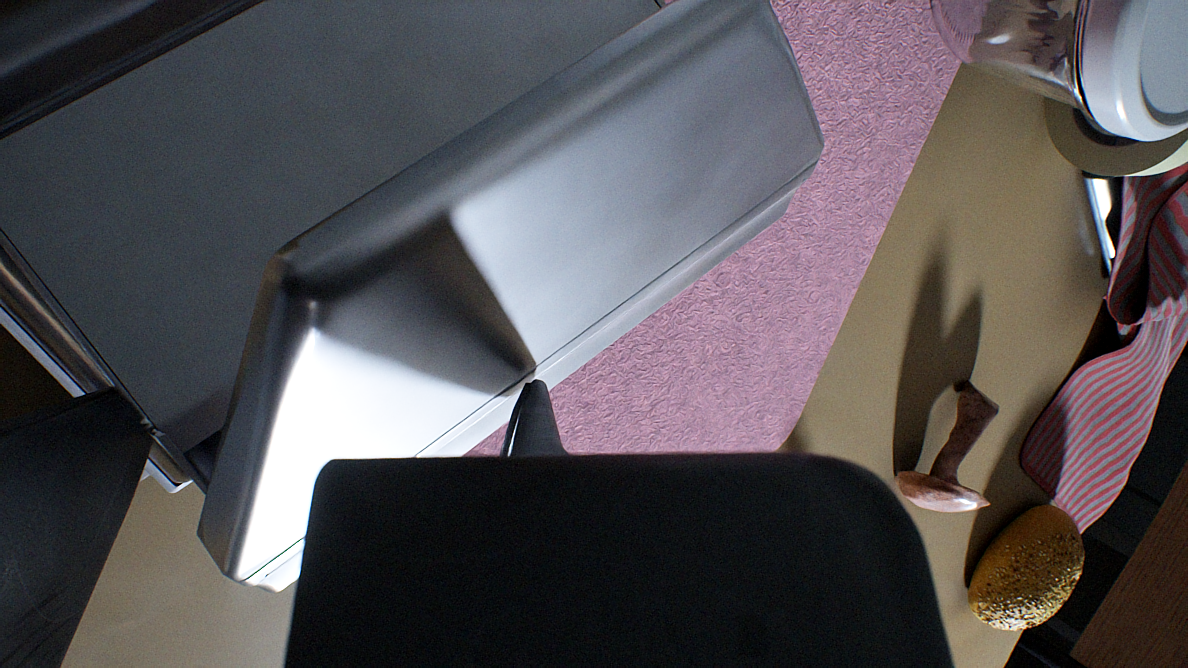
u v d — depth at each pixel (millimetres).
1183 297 467
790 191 164
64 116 144
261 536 121
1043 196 381
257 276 145
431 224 93
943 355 390
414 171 92
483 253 104
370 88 155
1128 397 507
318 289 89
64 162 143
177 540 218
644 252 137
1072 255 418
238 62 151
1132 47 229
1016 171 361
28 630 122
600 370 272
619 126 103
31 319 161
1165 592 955
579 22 166
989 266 380
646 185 120
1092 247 426
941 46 298
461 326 114
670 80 103
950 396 409
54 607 127
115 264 141
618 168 111
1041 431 479
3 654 118
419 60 158
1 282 155
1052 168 375
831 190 297
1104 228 410
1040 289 414
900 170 314
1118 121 247
